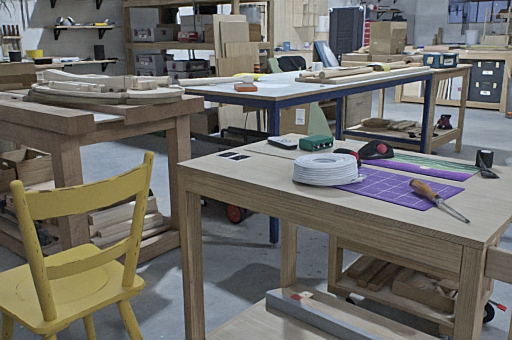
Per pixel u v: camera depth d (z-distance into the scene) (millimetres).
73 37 5534
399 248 1049
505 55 7073
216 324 2090
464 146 5195
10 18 4997
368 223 1089
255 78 3373
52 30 5341
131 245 1459
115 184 1303
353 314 1835
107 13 5799
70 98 2450
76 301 1426
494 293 2303
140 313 2180
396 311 2167
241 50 4594
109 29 5592
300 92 2731
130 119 2270
